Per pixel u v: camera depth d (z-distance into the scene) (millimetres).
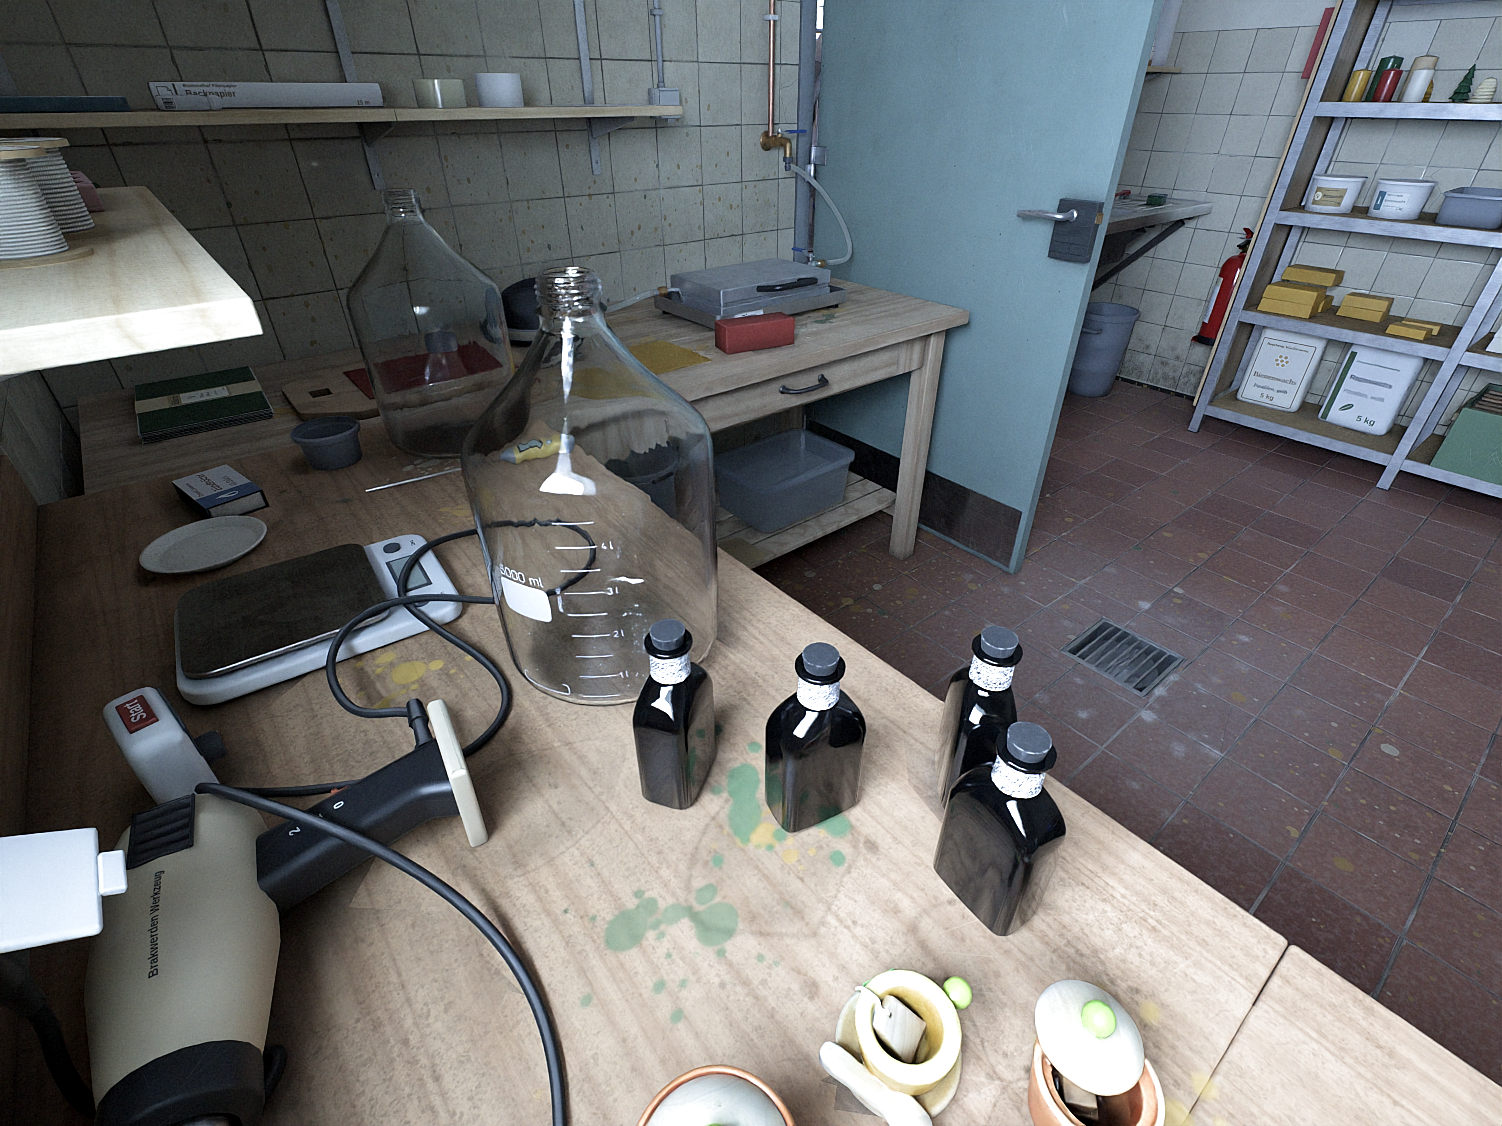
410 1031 391
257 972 368
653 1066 378
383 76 1559
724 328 1621
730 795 522
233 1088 322
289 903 418
